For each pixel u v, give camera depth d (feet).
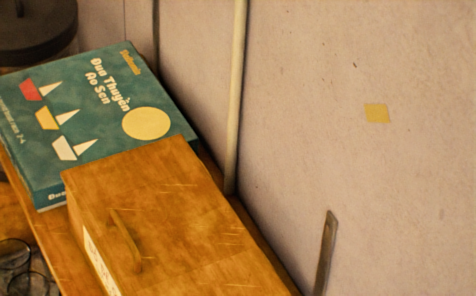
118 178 4.275
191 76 4.874
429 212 3.200
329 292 4.110
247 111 4.350
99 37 6.200
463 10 2.727
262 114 4.208
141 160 4.357
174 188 4.249
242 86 4.319
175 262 3.968
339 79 3.494
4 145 4.802
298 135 3.940
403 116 3.174
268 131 4.202
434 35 2.887
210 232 4.086
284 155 4.123
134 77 5.084
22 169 4.599
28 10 5.577
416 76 3.037
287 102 3.944
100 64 5.143
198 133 5.025
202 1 4.456
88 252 4.315
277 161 4.208
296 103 3.871
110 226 4.084
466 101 2.838
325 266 4.033
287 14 3.718
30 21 5.514
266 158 4.308
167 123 4.857
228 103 4.390
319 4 3.468
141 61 5.175
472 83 2.787
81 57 5.176
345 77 3.449
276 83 3.987
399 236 3.428
